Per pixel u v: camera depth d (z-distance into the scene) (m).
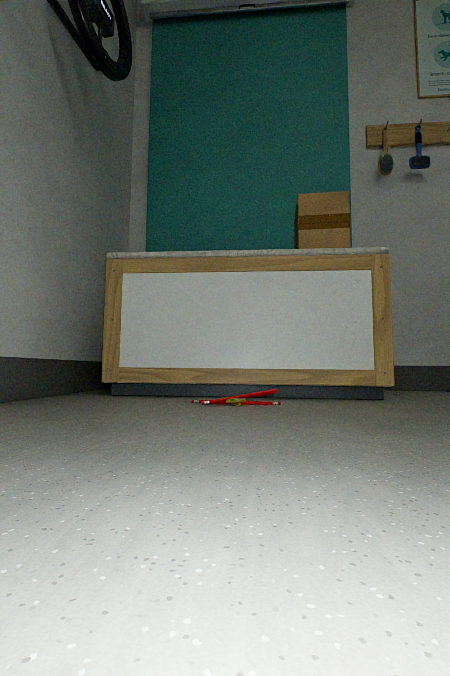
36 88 0.961
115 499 0.225
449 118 1.610
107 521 0.193
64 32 1.104
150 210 1.672
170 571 0.146
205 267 1.064
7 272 0.848
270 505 0.218
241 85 1.691
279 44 1.693
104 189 1.406
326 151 1.624
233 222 1.631
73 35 0.968
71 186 1.149
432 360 1.519
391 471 0.294
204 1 1.680
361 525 0.191
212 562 0.153
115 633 0.111
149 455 0.340
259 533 0.181
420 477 0.279
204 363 1.041
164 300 1.070
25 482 0.257
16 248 0.881
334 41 1.670
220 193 1.650
